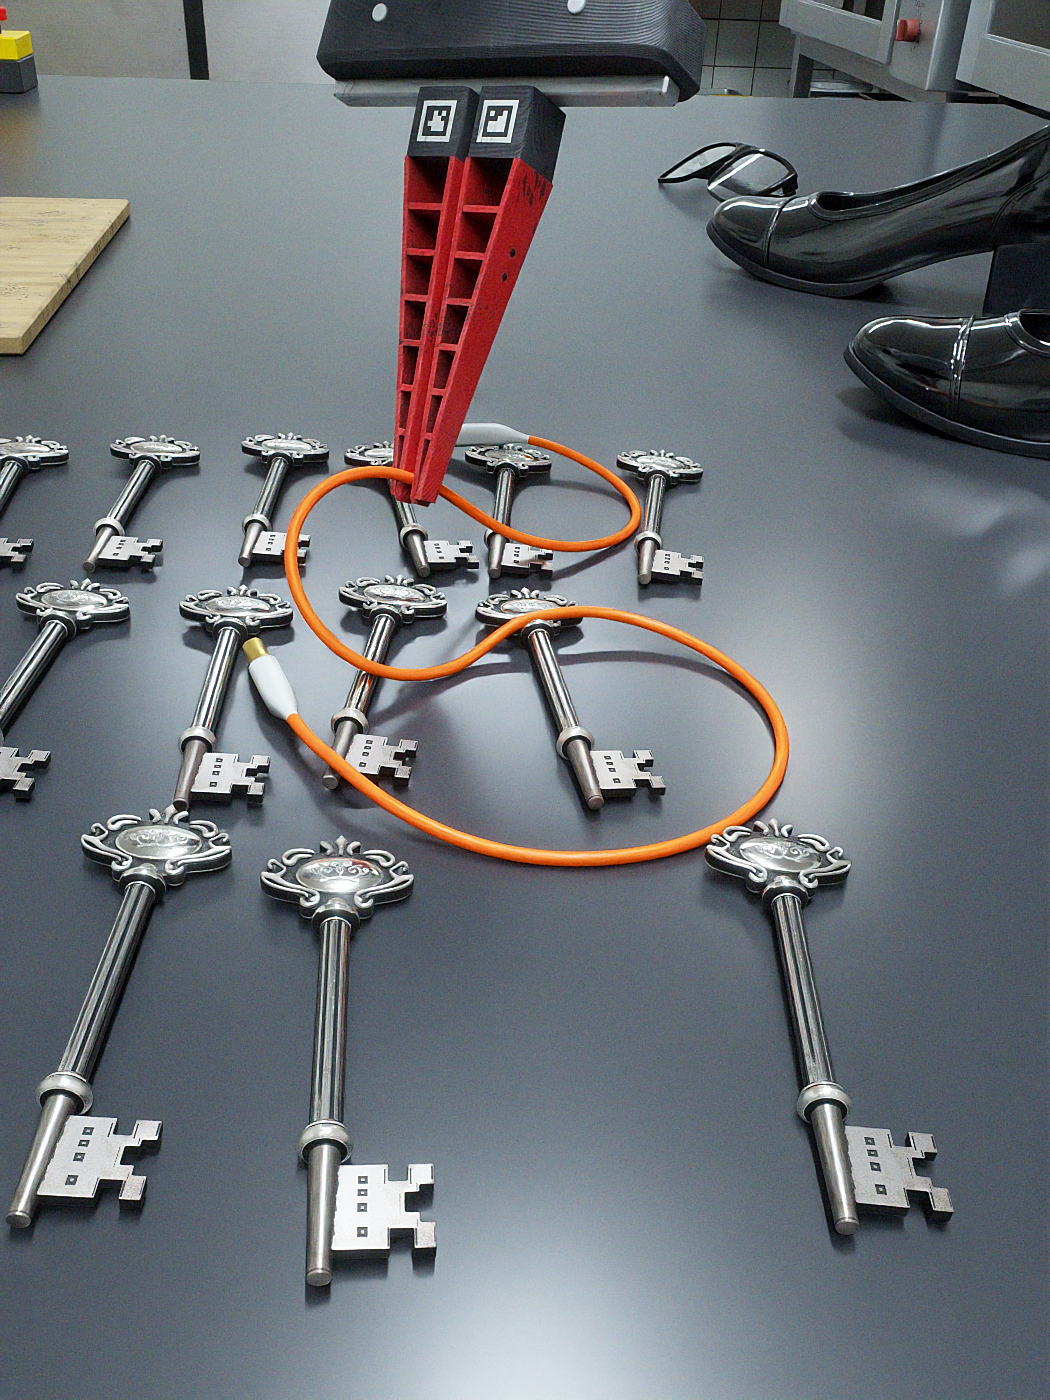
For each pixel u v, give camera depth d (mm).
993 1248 234
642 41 360
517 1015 278
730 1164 247
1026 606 450
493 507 503
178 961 288
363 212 937
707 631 426
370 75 422
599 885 315
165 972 284
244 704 377
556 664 389
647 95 373
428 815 336
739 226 812
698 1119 256
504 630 404
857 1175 239
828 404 622
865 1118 258
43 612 407
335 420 577
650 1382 211
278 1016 275
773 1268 229
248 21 3675
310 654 403
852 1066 269
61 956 287
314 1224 225
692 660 409
